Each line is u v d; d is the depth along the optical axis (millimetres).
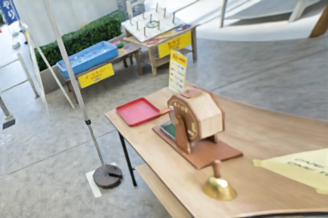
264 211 874
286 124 1127
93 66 3387
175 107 1111
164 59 3356
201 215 912
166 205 1531
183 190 1019
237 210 892
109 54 3332
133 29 3500
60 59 4227
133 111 1627
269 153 1034
